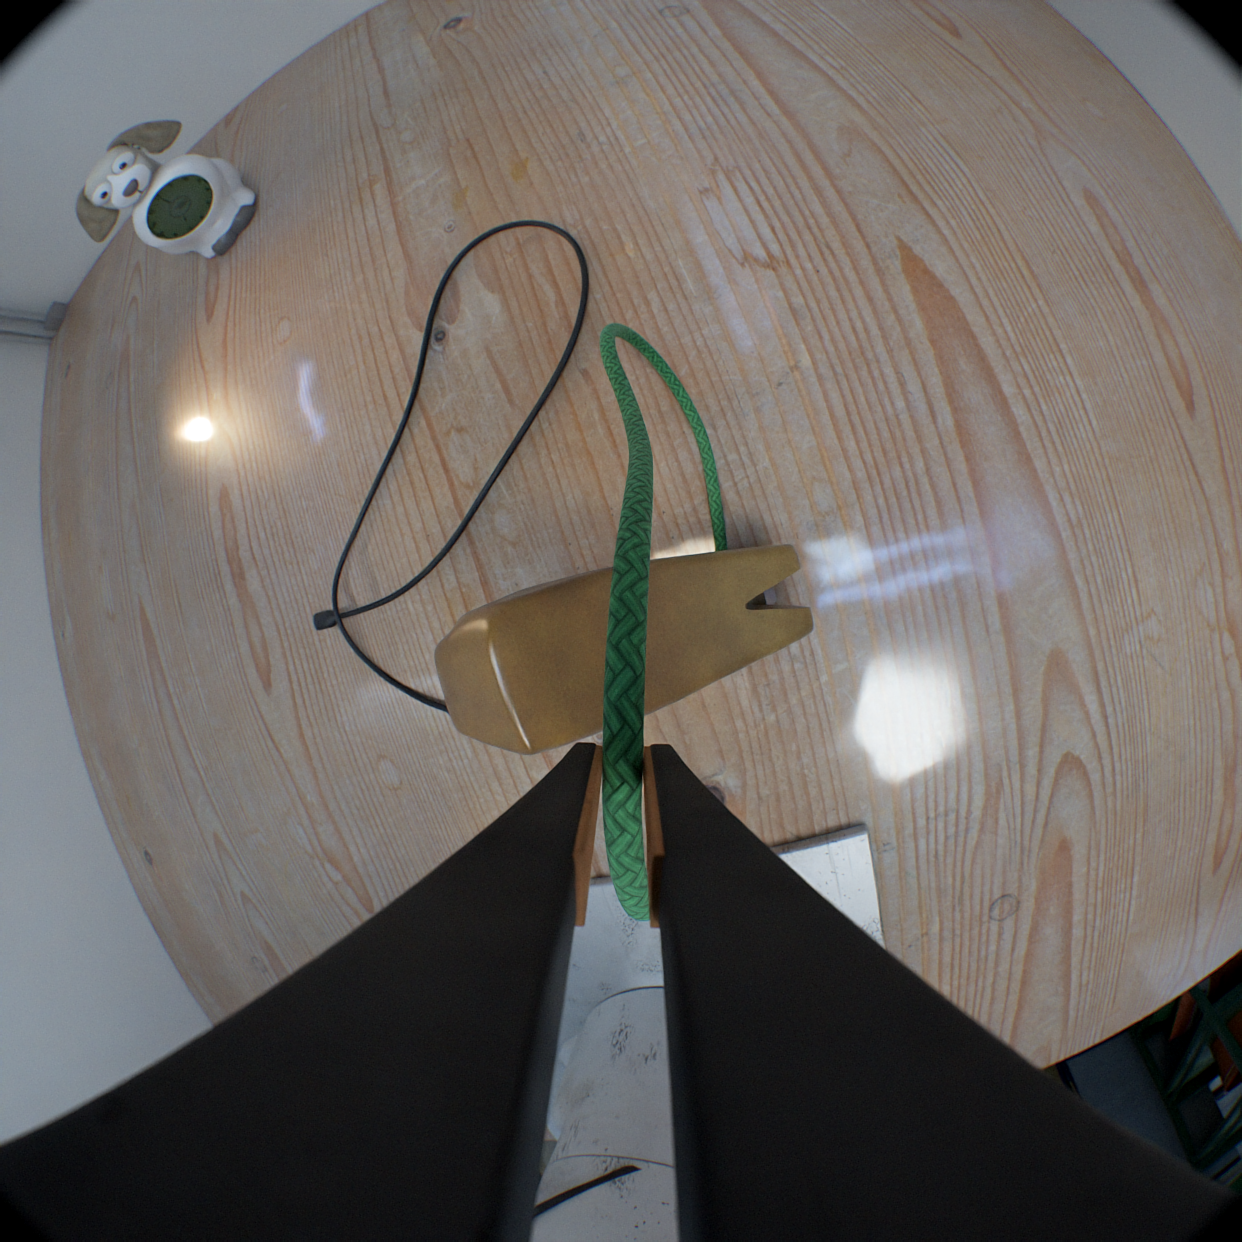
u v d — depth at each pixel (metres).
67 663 0.528
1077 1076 0.919
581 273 0.300
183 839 0.484
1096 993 0.274
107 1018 0.404
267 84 0.339
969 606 0.279
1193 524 0.225
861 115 0.238
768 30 0.234
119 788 0.519
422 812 0.381
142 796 0.500
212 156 0.368
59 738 0.514
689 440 0.304
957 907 0.300
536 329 0.315
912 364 0.267
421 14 0.287
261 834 0.437
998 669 0.279
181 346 0.396
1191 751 0.241
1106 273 0.214
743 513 0.303
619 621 0.096
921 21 0.194
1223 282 0.169
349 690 0.382
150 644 0.450
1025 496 0.261
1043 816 0.279
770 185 0.266
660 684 0.232
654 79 0.265
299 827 0.420
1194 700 0.238
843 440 0.284
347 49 0.310
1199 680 0.236
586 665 0.212
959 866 0.297
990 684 0.281
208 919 0.501
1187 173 0.146
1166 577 0.238
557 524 0.329
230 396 0.382
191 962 0.546
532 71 0.282
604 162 0.287
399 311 0.335
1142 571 0.243
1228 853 0.230
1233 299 0.169
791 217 0.268
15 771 0.420
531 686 0.195
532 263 0.309
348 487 0.361
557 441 0.322
